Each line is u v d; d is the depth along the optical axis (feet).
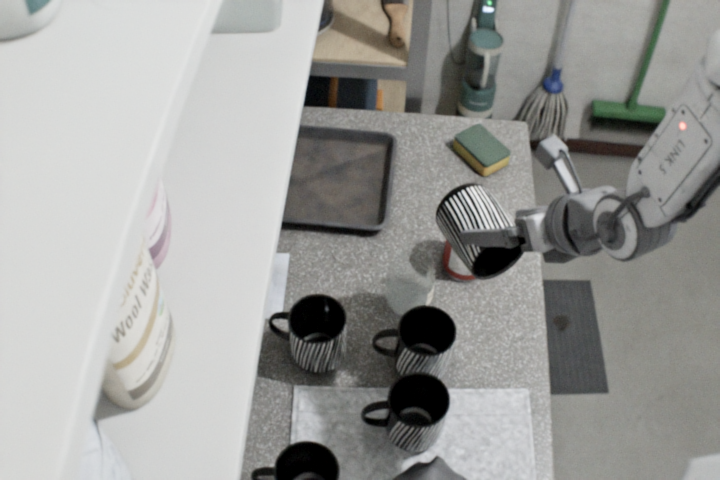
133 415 1.952
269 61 2.900
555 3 7.166
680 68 7.633
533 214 2.556
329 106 5.561
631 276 7.617
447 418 3.458
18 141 1.061
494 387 3.581
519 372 3.635
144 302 1.783
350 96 5.708
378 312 3.839
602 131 8.482
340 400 3.506
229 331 2.137
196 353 2.087
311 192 4.327
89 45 1.209
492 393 3.545
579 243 2.384
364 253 4.073
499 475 3.276
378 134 4.532
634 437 6.455
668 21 7.170
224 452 1.900
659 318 7.288
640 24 7.246
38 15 1.209
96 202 0.989
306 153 4.520
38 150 1.050
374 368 3.634
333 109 4.780
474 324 3.807
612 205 2.172
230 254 2.310
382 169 4.455
